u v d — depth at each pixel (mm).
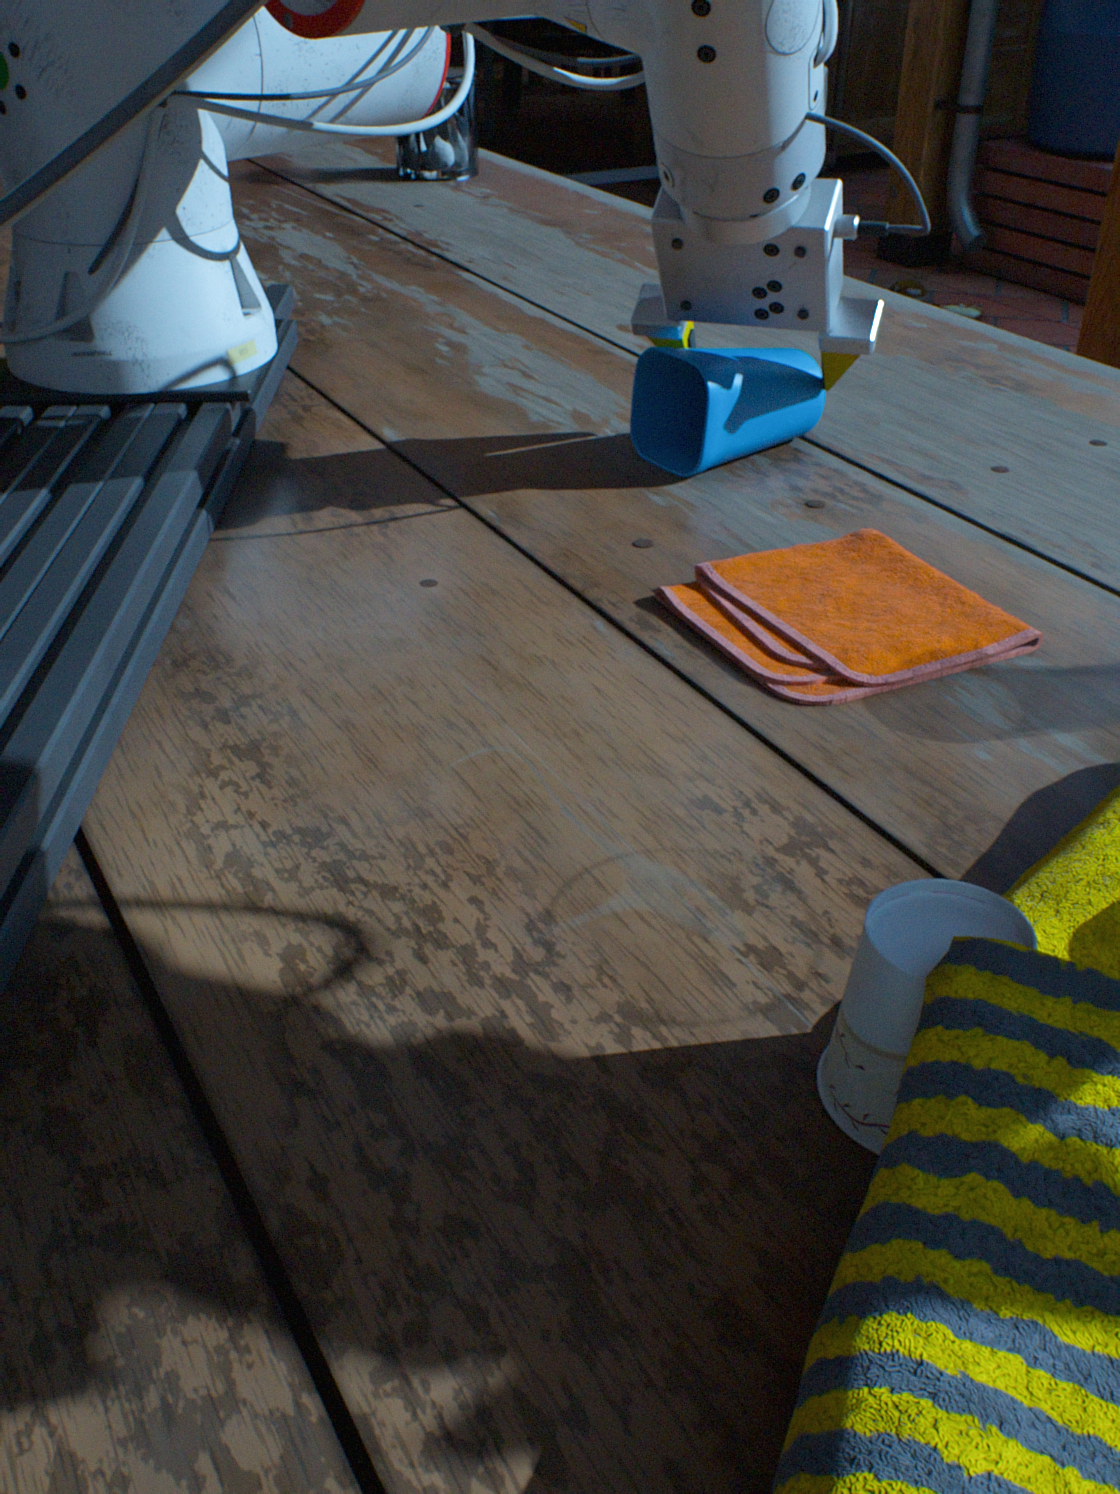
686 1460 306
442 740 554
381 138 1715
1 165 745
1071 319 3908
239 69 746
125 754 546
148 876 481
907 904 383
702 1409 316
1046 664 607
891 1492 257
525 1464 306
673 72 616
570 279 1154
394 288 1132
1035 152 4054
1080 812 513
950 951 352
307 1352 341
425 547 709
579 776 532
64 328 749
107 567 609
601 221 1333
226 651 616
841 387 920
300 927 457
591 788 525
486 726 563
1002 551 705
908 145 4267
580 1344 330
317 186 1471
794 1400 318
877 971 362
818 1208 363
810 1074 402
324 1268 348
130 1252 353
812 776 535
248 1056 409
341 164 1574
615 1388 320
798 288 730
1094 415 872
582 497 766
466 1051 410
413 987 433
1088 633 631
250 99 730
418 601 657
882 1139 376
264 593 665
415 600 658
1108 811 466
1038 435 843
